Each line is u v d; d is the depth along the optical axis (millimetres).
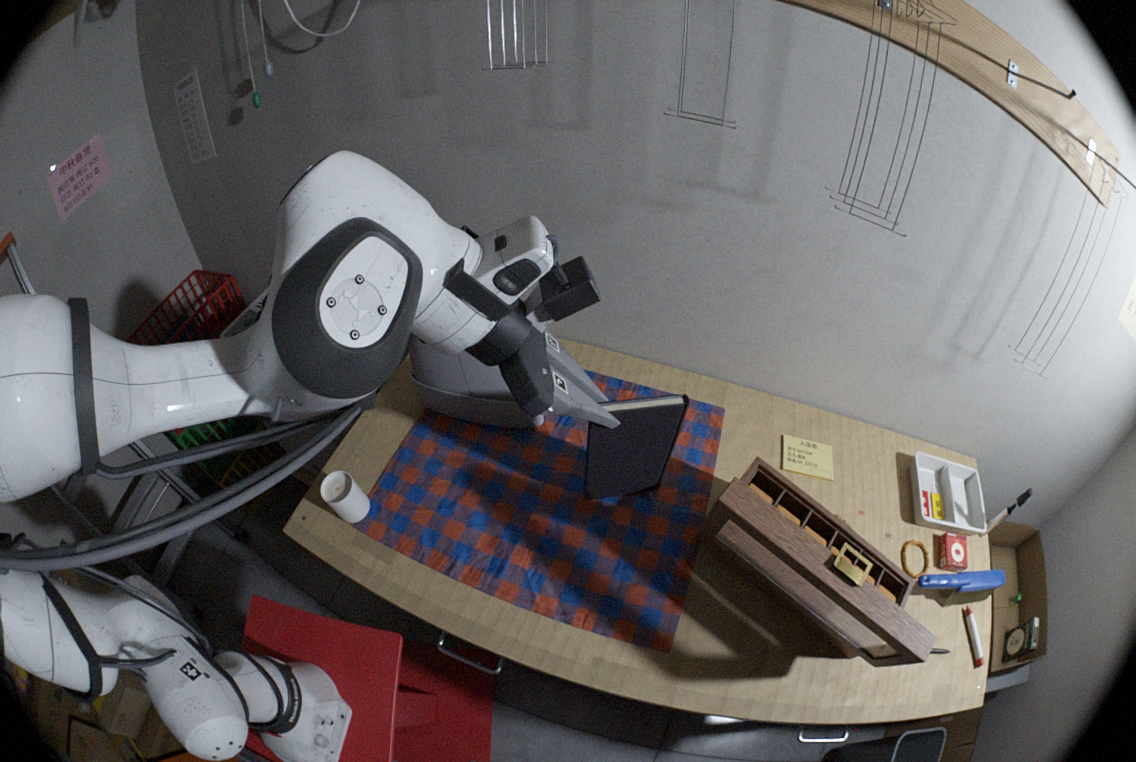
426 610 487
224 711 213
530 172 603
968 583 370
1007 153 246
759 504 377
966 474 548
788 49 338
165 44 483
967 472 545
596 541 558
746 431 675
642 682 424
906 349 543
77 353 102
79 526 713
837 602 316
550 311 337
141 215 871
